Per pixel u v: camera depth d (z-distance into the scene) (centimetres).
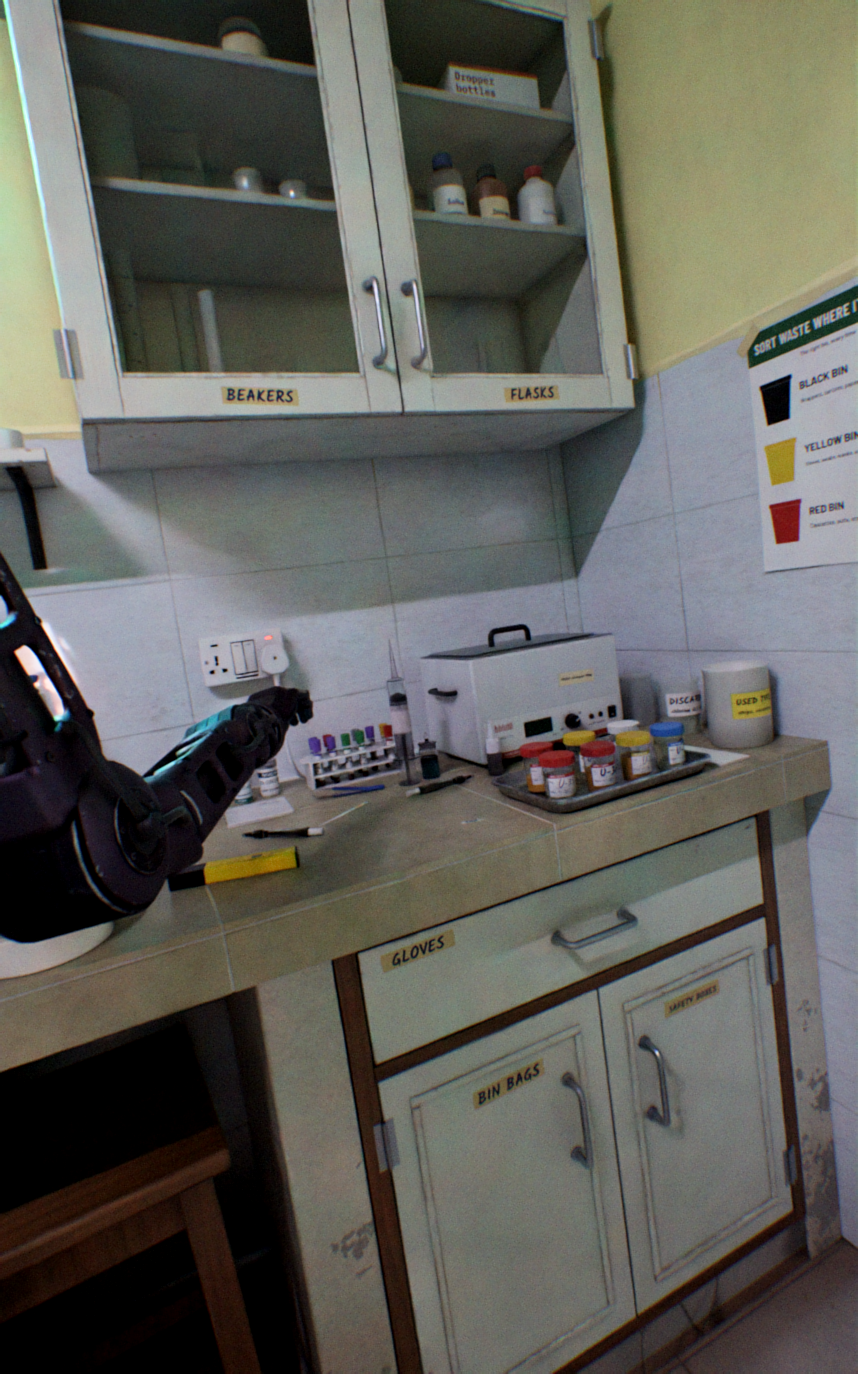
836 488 98.7
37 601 113.7
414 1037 85.0
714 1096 105.7
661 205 119.6
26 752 34.4
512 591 150.1
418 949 84.8
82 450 115.8
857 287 91.7
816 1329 105.6
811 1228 115.6
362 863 82.1
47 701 114.7
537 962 91.9
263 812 108.3
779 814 109.7
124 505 118.6
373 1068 82.9
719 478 117.0
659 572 133.2
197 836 48.5
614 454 139.0
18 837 35.8
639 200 123.8
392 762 124.8
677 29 111.1
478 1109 88.9
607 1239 98.1
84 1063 97.5
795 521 105.2
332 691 134.5
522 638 140.6
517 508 150.0
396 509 138.8
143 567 120.1
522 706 119.4
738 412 111.5
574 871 87.8
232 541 126.1
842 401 95.9
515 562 150.2
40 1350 102.1
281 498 129.5
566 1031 93.7
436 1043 86.3
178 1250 125.5
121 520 118.5
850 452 96.1
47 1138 83.4
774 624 111.9
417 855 82.3
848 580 99.6
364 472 135.9
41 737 35.1
